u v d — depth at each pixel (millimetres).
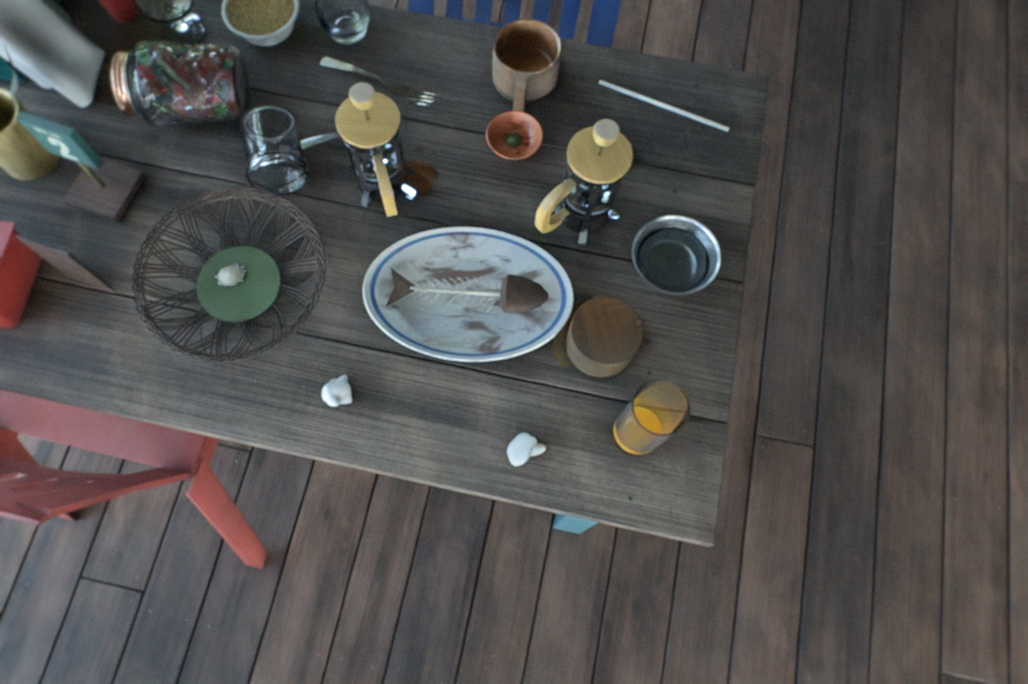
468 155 1082
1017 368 1763
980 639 1570
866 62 2039
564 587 1595
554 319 979
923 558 1622
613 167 907
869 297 1817
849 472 1680
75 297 1005
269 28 1102
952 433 1711
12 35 975
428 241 1014
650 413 930
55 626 1561
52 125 905
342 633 1562
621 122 1102
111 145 1081
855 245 1862
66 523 1628
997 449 1700
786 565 1614
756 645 1562
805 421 1717
